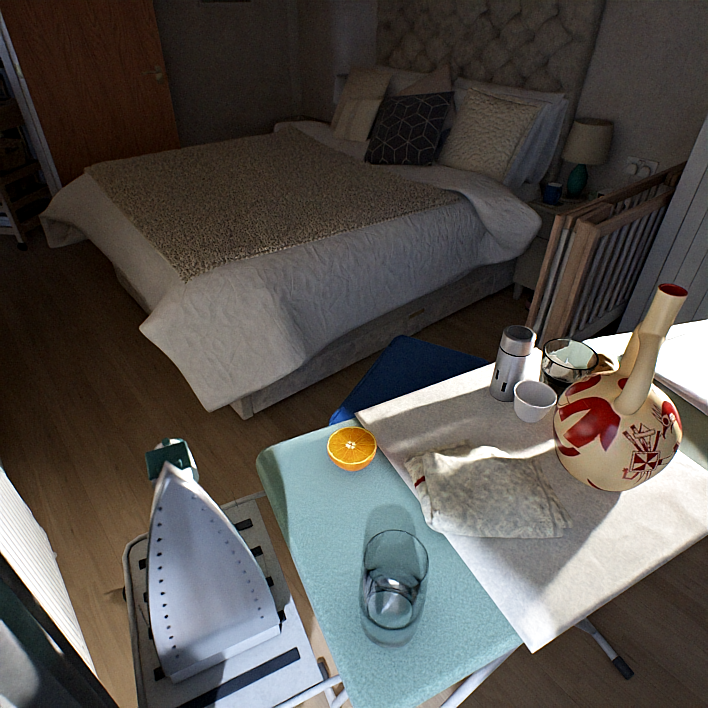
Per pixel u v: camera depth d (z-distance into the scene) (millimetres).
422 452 711
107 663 1295
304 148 2908
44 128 2963
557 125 2514
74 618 1209
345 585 559
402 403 804
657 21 2107
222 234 1885
